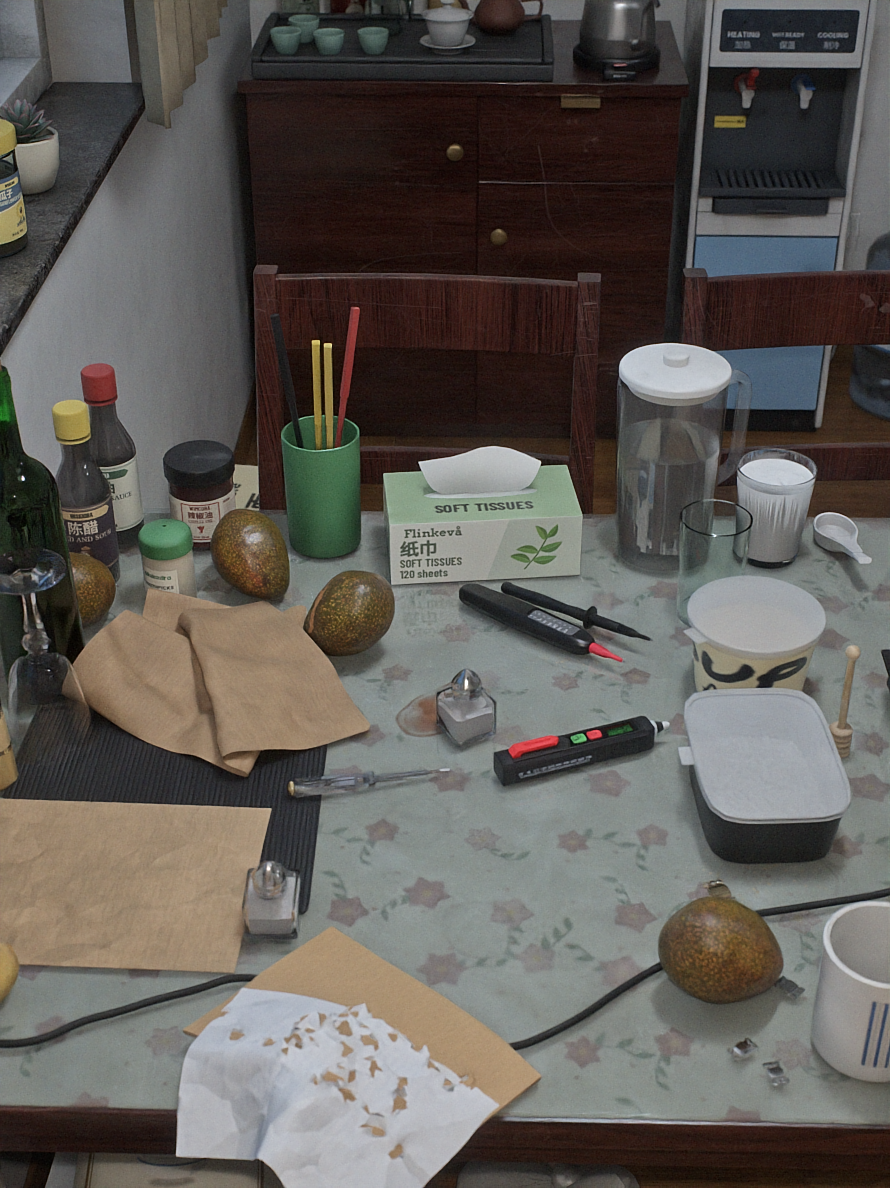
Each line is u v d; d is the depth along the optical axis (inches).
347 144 124.38
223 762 56.71
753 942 46.54
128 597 65.99
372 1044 45.08
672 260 141.74
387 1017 46.47
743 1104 45.32
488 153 124.47
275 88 121.84
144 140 96.80
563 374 134.03
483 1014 47.98
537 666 62.14
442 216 127.19
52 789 55.74
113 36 91.92
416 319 80.94
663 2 135.22
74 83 92.88
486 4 125.83
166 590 64.08
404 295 80.29
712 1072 46.23
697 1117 44.96
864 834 54.40
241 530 64.34
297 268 129.76
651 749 58.06
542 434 139.55
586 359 80.18
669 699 60.45
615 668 62.03
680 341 80.94
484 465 66.40
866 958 47.06
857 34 122.14
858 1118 44.93
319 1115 42.82
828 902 51.18
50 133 78.56
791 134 131.21
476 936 50.56
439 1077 45.04
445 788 56.31
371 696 60.59
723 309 80.36
